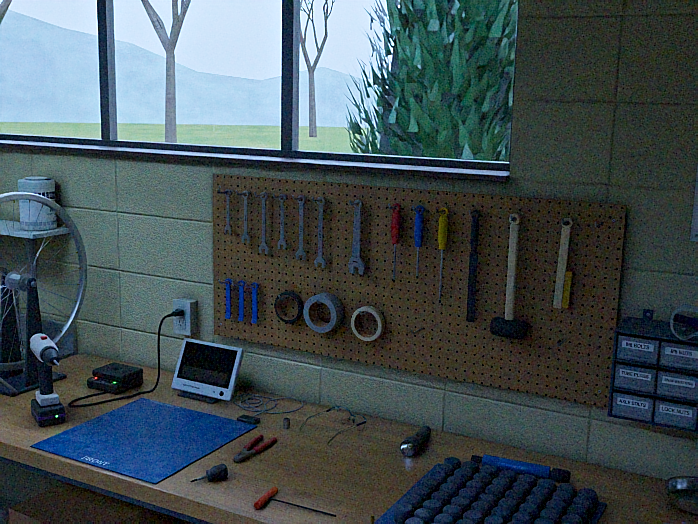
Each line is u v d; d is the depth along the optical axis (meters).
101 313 2.983
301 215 2.465
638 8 1.987
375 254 2.396
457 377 2.335
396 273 2.374
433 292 2.329
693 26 1.937
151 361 2.905
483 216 2.225
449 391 2.380
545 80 2.116
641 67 2.004
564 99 2.101
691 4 1.932
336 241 2.451
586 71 2.065
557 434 2.248
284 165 2.493
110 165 2.853
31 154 3.024
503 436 2.323
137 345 2.924
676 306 2.052
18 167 3.066
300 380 2.619
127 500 2.150
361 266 2.393
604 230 2.081
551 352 2.195
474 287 2.243
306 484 2.051
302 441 2.306
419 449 2.272
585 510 1.864
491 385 2.290
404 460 2.200
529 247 2.179
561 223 2.103
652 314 2.077
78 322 3.045
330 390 2.572
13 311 2.713
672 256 2.038
